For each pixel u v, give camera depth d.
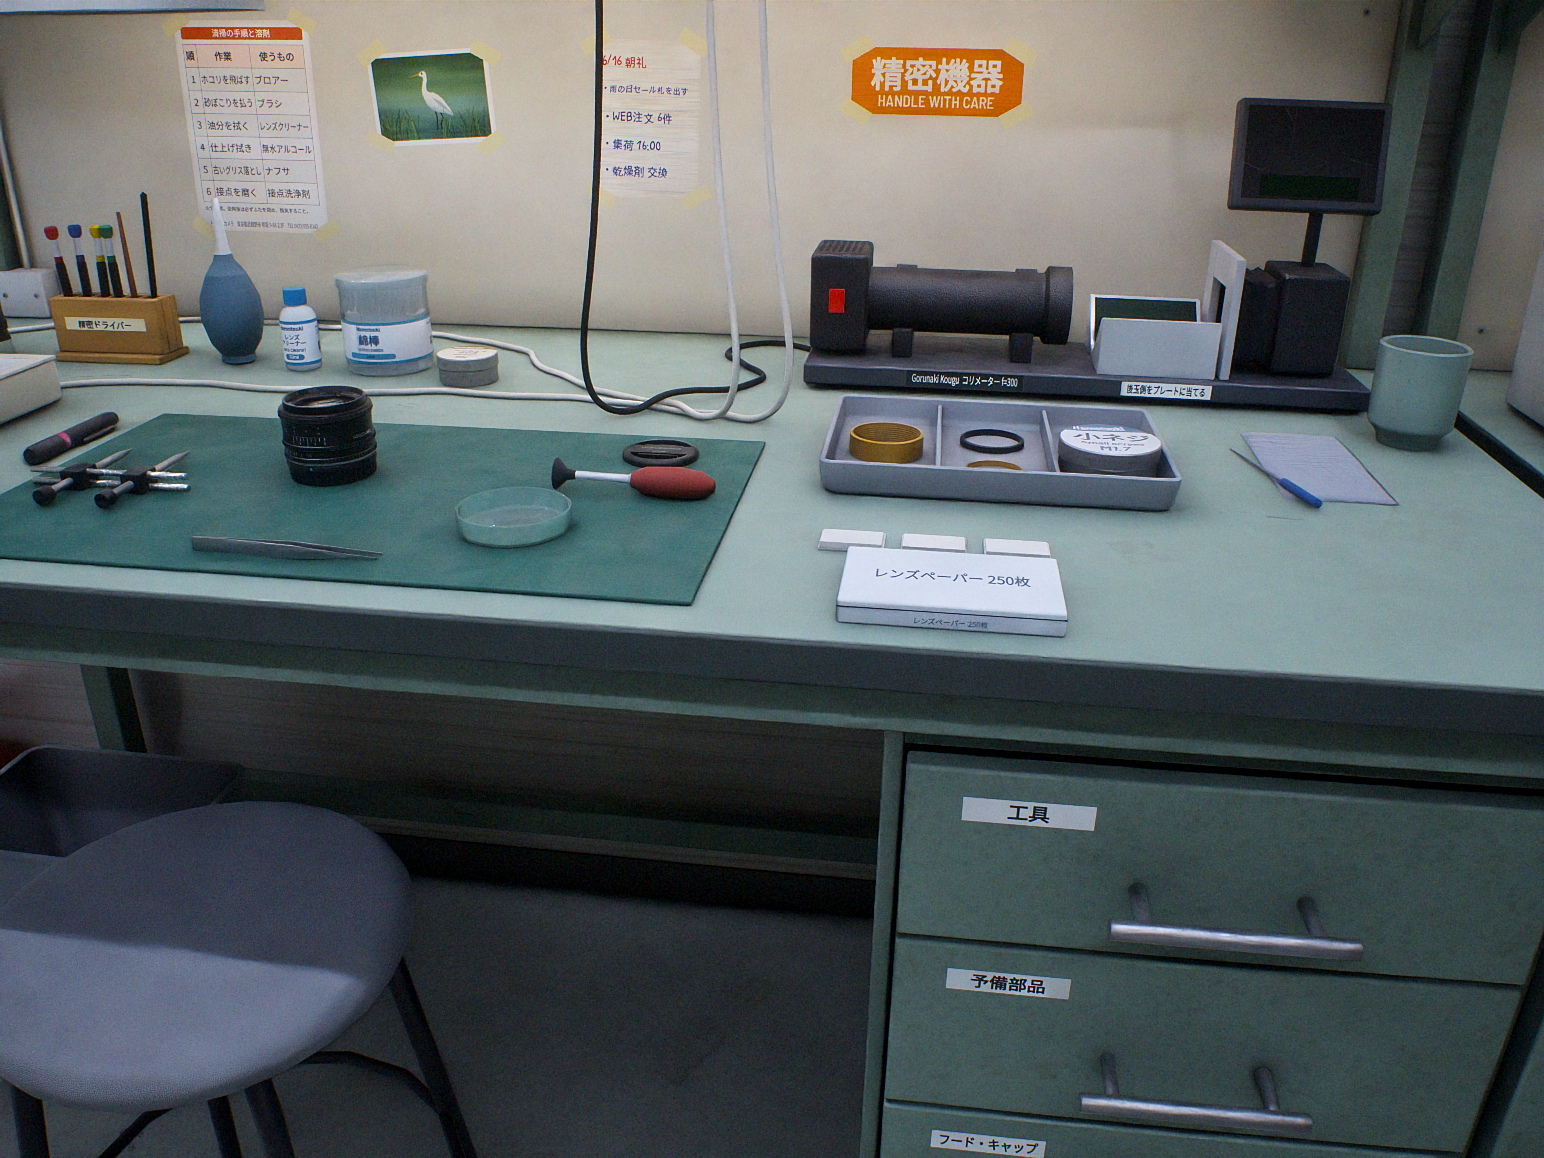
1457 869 0.671
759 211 1.208
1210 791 0.672
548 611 0.660
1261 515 0.803
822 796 1.547
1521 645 0.632
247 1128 1.281
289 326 1.101
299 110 1.228
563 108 1.193
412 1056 1.380
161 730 1.653
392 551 0.726
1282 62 1.089
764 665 0.641
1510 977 0.695
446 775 1.615
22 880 1.212
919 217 1.190
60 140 1.274
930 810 0.702
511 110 1.201
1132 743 0.671
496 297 1.281
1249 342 1.032
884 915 0.759
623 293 1.261
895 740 0.707
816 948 1.556
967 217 1.184
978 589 0.658
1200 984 0.726
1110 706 0.624
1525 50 1.056
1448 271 1.120
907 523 0.783
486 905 1.626
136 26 1.215
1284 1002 0.724
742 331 1.260
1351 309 1.157
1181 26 1.089
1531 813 0.651
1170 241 1.166
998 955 0.738
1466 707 0.597
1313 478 0.867
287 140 1.242
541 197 1.232
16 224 1.308
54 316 1.146
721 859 1.609
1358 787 0.672
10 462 0.882
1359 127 0.984
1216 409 1.033
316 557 0.712
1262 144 0.997
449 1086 1.085
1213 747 0.665
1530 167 1.094
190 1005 0.795
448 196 1.244
